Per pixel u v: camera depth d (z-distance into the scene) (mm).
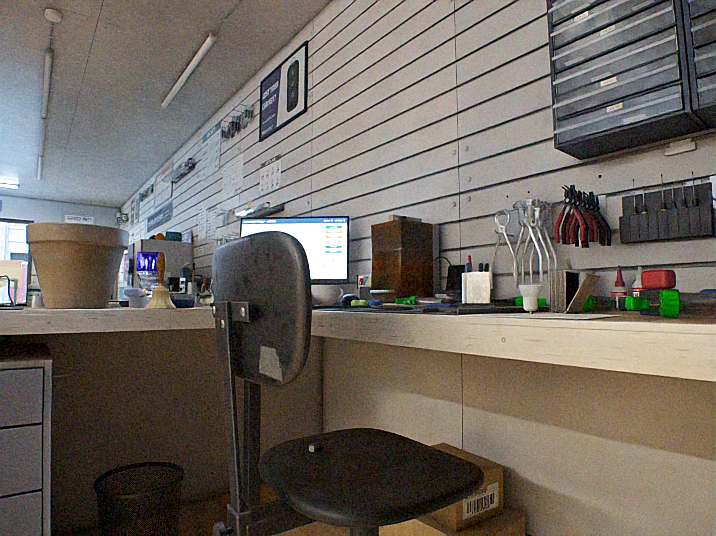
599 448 1128
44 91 3114
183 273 3409
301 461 900
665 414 1010
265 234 662
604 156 1148
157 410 1703
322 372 2190
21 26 2401
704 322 443
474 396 1456
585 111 1047
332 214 2178
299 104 2479
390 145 1848
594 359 493
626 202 1097
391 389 1784
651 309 640
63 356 1517
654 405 1030
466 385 1484
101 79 3046
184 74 2943
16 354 1087
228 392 740
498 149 1418
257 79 2989
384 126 1884
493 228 1423
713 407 935
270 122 2773
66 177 5516
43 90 3112
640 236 1048
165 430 1717
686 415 975
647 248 1058
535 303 718
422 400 1644
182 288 3291
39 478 962
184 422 1764
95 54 2723
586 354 500
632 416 1068
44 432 988
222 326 744
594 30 1032
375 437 1059
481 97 1479
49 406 997
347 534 1522
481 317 620
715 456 926
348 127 2098
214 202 3573
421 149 1700
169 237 3906
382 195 1877
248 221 1958
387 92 1876
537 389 1277
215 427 1842
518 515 1217
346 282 1887
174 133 4094
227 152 3385
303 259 609
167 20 2402
